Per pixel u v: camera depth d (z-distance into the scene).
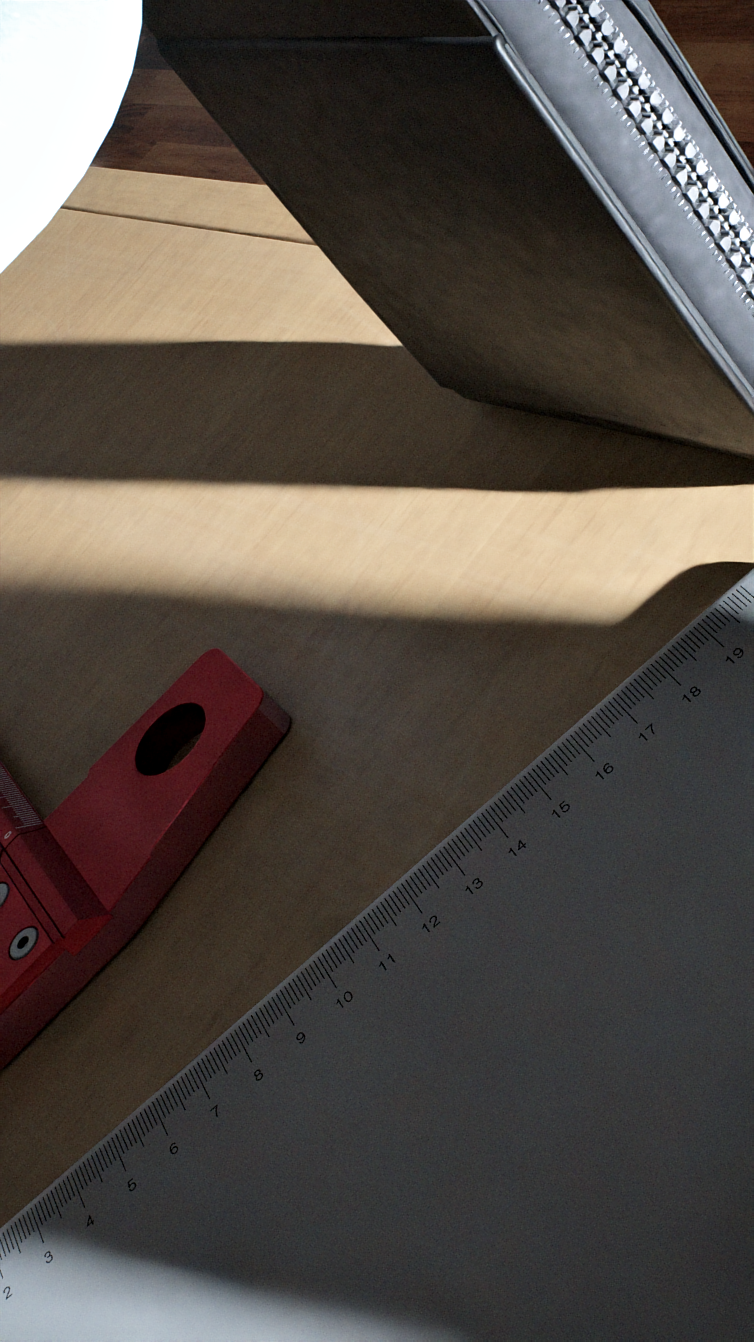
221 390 0.547
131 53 0.099
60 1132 0.406
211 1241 0.358
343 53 0.361
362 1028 0.369
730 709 0.365
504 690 0.410
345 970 0.380
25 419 0.603
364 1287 0.333
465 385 0.456
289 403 0.523
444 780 0.404
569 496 0.436
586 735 0.381
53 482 0.569
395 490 0.473
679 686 0.375
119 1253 0.369
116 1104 0.401
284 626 0.466
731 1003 0.326
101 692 0.492
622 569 0.412
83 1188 0.384
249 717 0.435
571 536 0.427
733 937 0.334
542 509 0.438
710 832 0.350
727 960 0.331
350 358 0.520
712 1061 0.321
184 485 0.528
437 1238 0.330
